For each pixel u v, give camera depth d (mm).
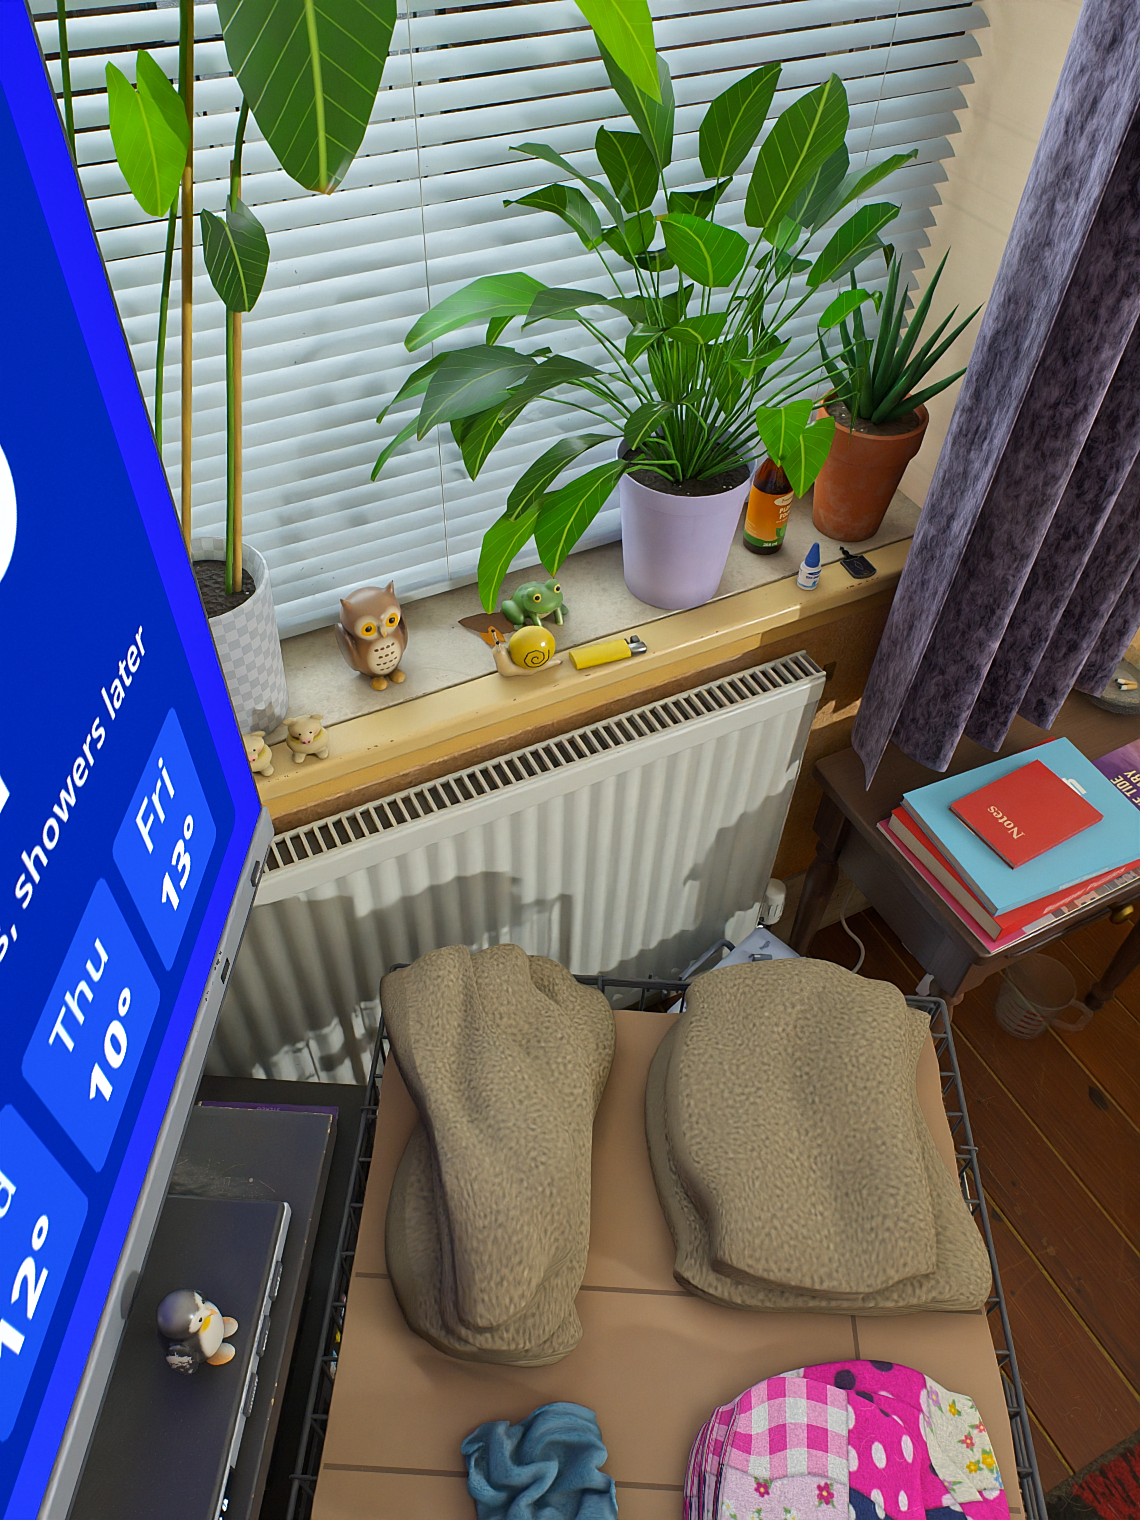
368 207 891
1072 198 871
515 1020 1012
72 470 559
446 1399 887
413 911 1235
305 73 672
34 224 510
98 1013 627
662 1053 1048
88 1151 624
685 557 1145
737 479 1127
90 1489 671
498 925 1339
